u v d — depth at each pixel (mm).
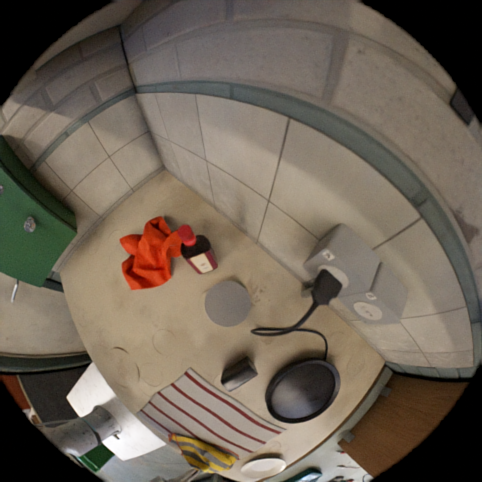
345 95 65
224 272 358
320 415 199
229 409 224
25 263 149
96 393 258
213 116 170
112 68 131
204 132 210
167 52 104
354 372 241
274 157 161
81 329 275
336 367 255
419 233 77
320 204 161
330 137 100
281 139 136
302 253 260
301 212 195
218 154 231
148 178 477
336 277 156
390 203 92
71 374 496
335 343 282
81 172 266
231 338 298
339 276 150
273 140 144
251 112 132
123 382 231
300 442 161
